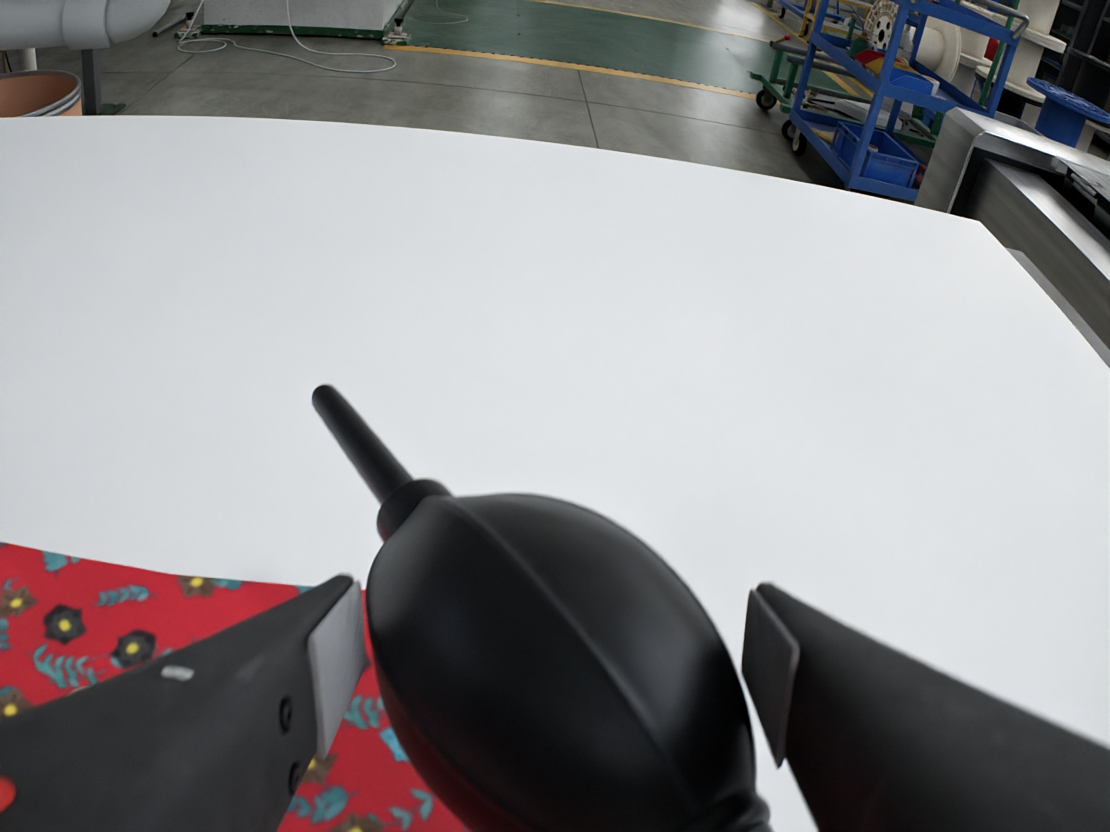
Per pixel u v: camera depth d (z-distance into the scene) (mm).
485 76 3242
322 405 202
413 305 473
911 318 563
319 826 232
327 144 650
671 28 4693
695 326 502
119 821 57
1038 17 3070
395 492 168
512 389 425
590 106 3101
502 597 120
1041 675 316
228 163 600
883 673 91
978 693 82
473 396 415
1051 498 421
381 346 437
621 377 447
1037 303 638
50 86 1795
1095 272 826
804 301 553
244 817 77
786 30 5553
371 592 143
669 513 370
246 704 85
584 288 517
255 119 682
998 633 335
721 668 121
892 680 88
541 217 590
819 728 93
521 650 114
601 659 112
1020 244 994
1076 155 1128
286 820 231
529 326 473
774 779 269
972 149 1085
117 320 422
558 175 658
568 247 559
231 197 554
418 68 3226
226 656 93
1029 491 423
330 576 313
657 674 113
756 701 122
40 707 72
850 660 96
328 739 110
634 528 360
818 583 348
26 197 525
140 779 63
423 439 385
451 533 135
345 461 365
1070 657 326
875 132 2707
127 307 432
